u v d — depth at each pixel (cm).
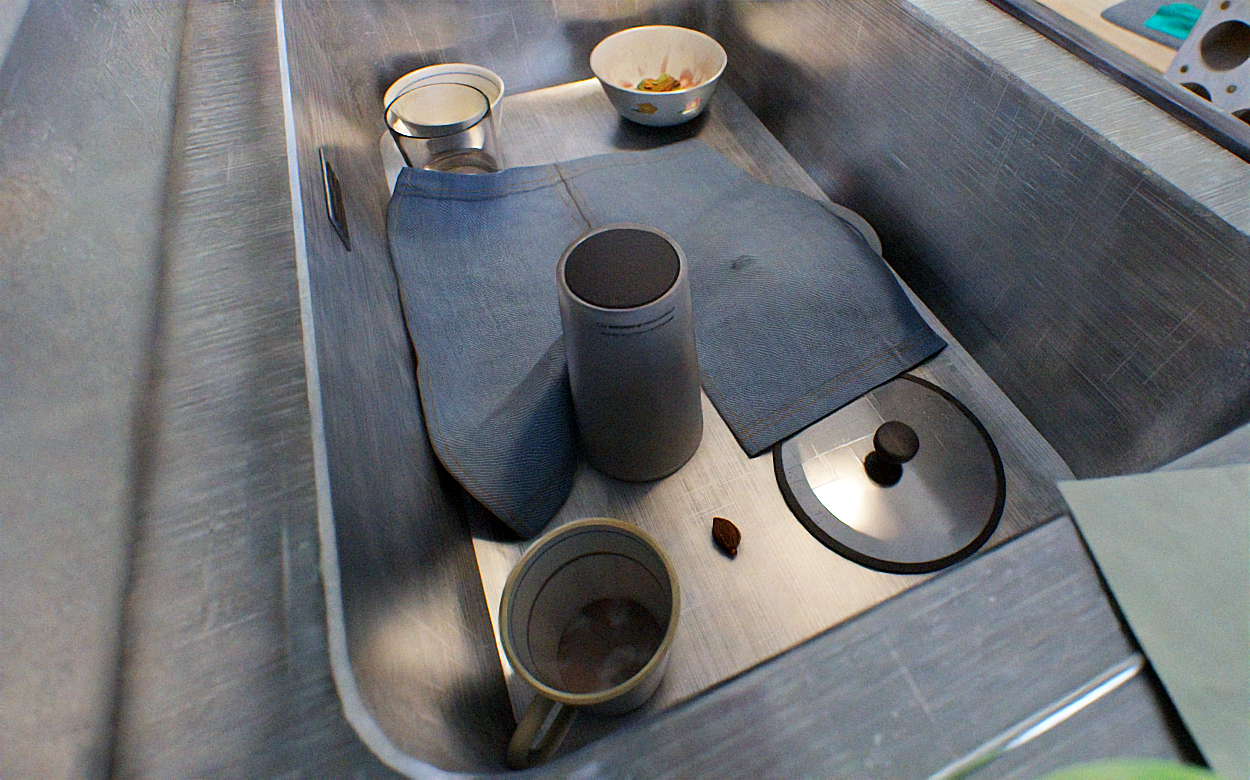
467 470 36.9
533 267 53.7
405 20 59.8
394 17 59.3
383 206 53.9
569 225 56.2
